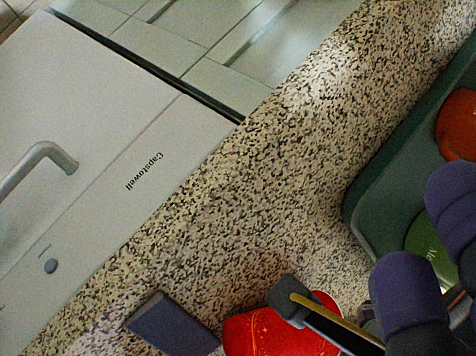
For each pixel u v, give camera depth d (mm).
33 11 1063
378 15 426
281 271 491
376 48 431
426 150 552
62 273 438
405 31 447
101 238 441
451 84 491
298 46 496
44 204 523
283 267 490
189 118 485
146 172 466
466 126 502
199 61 547
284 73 468
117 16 731
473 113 499
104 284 385
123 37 675
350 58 416
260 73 498
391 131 503
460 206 79
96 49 692
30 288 447
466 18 506
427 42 477
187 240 392
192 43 577
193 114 486
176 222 389
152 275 385
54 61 742
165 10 683
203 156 443
